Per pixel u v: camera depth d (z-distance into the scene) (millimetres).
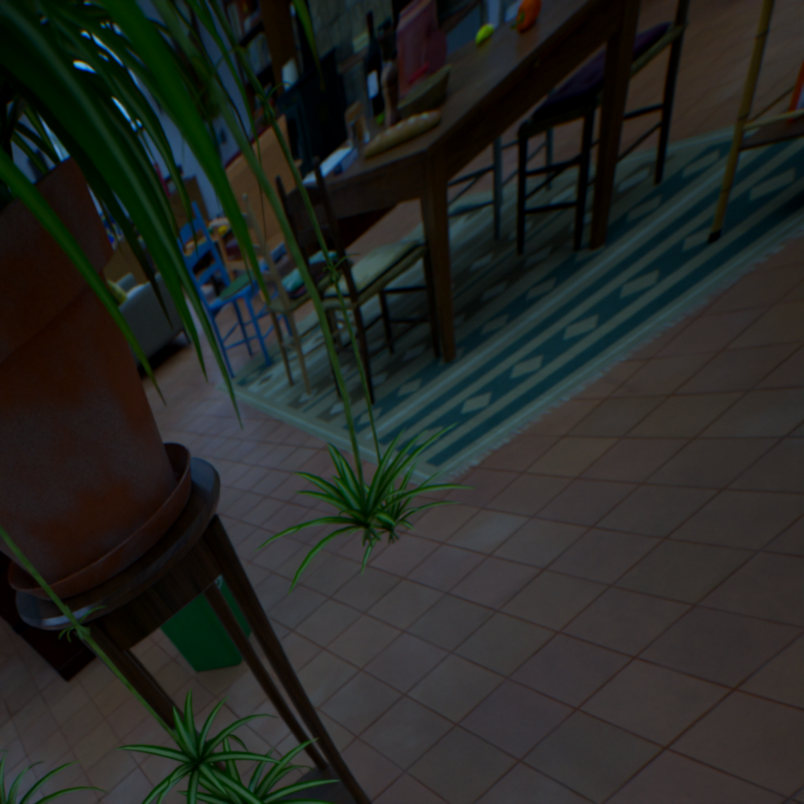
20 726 2600
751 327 1790
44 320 379
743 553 1351
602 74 2345
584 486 1735
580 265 2541
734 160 1998
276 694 973
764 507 1399
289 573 2255
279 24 6202
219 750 1838
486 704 1443
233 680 2020
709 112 2740
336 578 2081
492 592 1661
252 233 4841
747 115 1926
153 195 309
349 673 1754
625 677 1304
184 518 538
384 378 2889
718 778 1095
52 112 233
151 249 253
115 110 292
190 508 545
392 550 2016
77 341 414
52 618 551
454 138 2135
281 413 3305
